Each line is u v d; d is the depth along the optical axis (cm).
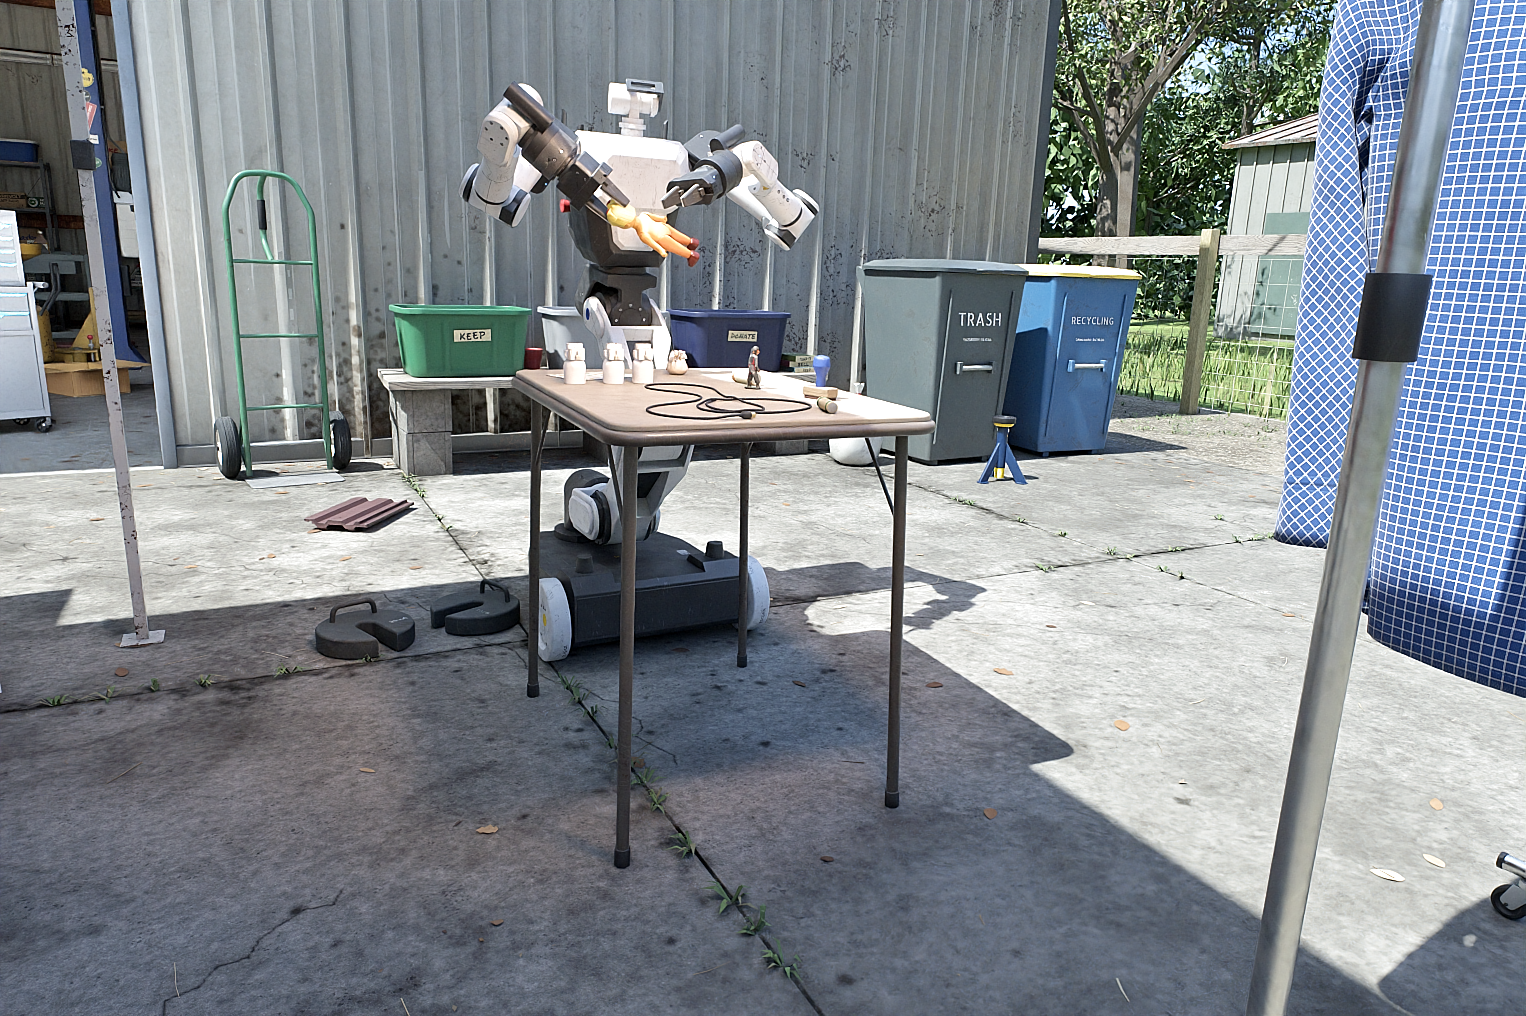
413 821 171.0
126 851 159.5
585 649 250.0
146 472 429.1
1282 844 66.6
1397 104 85.6
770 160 223.4
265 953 137.5
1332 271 88.6
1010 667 248.4
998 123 598.3
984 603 296.6
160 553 315.9
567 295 504.6
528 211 486.0
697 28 504.3
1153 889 159.4
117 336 787.2
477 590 275.5
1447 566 82.9
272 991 130.5
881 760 198.5
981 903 154.2
